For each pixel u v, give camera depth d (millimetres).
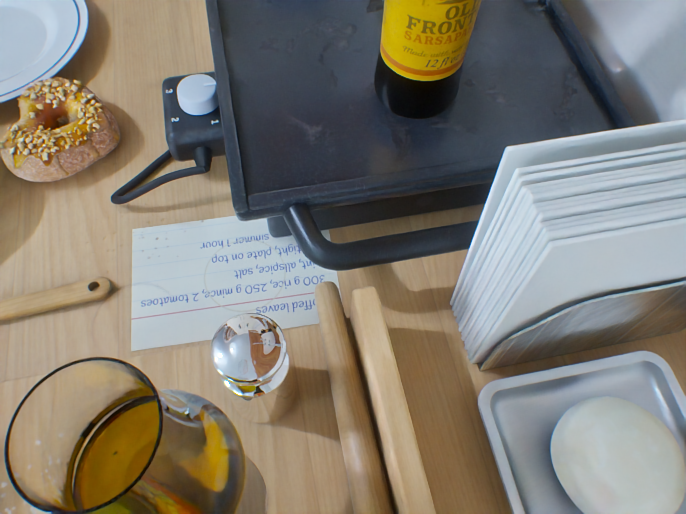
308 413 356
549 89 432
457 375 388
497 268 313
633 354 382
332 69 440
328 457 344
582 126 414
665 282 321
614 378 384
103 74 524
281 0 479
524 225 269
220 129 429
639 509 309
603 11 461
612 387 382
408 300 415
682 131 289
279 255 431
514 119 416
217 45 440
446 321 407
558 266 270
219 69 427
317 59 445
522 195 267
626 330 373
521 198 269
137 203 454
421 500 292
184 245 435
